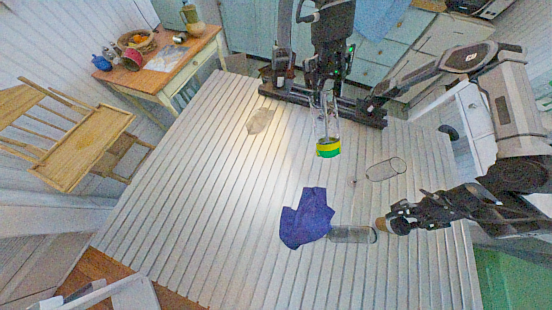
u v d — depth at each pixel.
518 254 0.617
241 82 0.768
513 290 0.421
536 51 0.758
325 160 0.588
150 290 0.933
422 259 0.444
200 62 0.989
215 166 0.569
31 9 0.547
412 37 1.170
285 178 0.554
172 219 0.486
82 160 0.542
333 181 0.552
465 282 0.415
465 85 0.721
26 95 0.548
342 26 0.201
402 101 1.686
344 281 0.421
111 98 0.935
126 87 0.759
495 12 0.927
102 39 0.789
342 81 0.298
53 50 0.639
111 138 0.577
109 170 0.745
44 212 0.639
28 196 0.627
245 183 0.556
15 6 0.512
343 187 0.543
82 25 0.697
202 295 0.401
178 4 0.827
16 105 0.533
